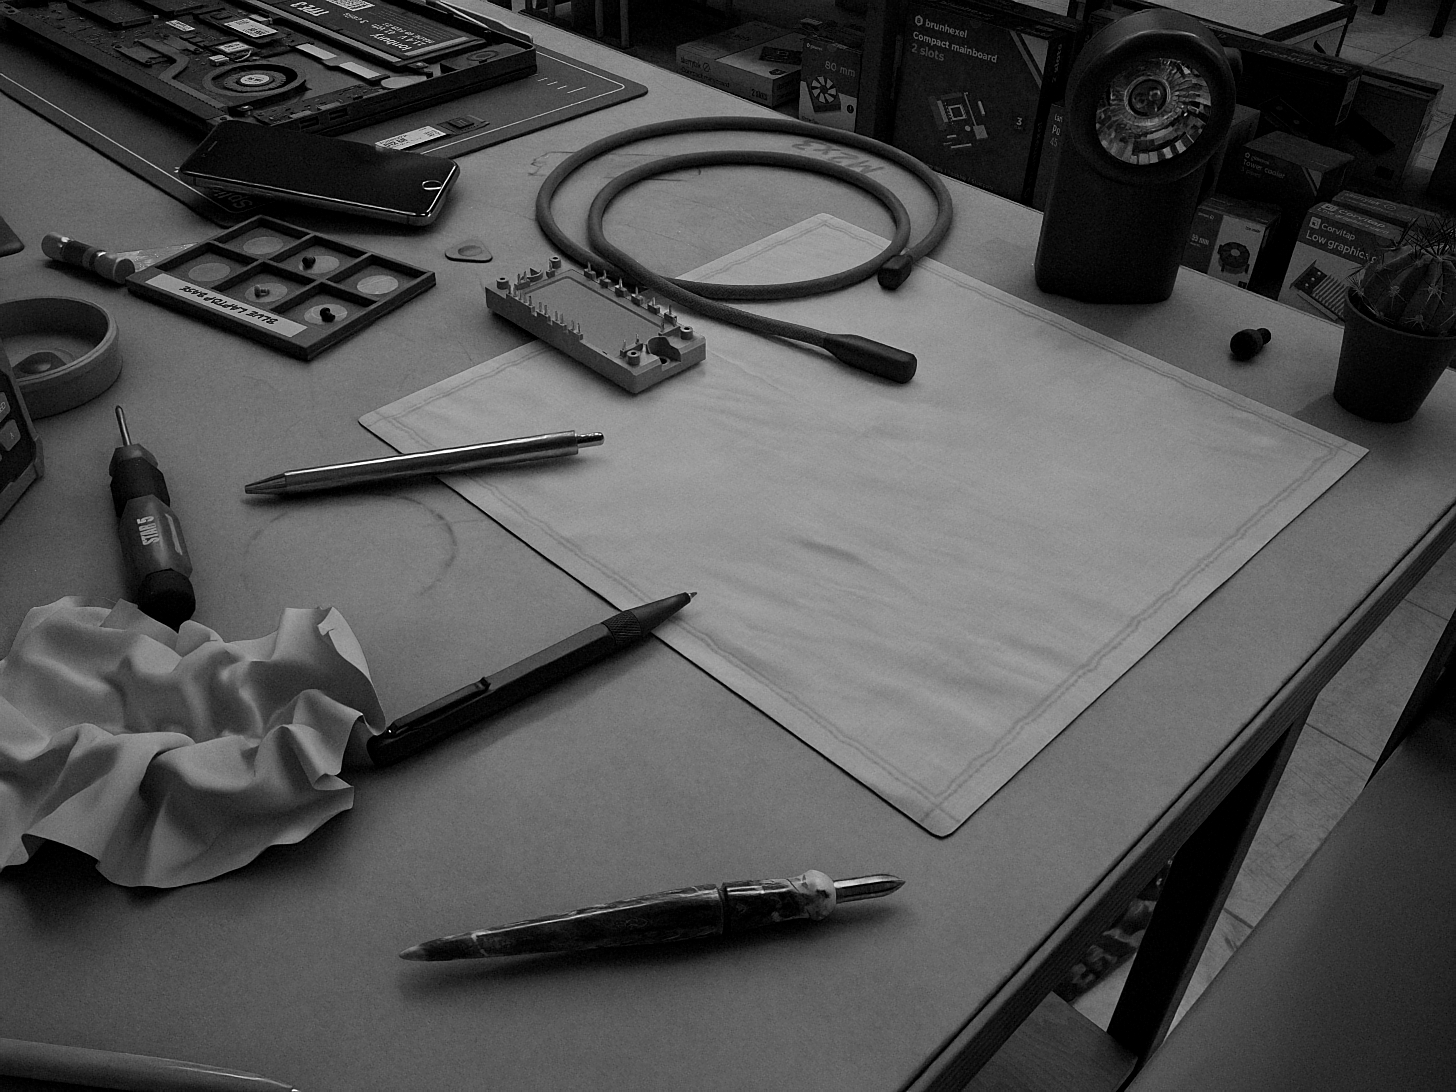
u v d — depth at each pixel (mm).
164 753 373
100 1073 316
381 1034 334
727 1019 340
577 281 625
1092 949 1225
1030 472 533
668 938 350
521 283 614
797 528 500
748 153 769
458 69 833
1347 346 566
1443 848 314
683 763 408
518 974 348
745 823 390
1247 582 484
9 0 912
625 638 441
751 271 665
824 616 461
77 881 367
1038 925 365
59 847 376
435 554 484
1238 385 593
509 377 579
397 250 675
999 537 498
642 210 720
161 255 663
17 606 456
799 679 436
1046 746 417
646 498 513
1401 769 333
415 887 369
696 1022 339
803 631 455
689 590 470
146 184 729
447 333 610
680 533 495
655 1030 337
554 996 343
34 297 585
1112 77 575
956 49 2083
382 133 789
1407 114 2170
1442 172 2200
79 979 344
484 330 613
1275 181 1909
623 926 347
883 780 403
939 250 692
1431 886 305
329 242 667
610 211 718
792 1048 334
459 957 343
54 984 342
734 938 359
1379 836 316
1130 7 2882
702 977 349
